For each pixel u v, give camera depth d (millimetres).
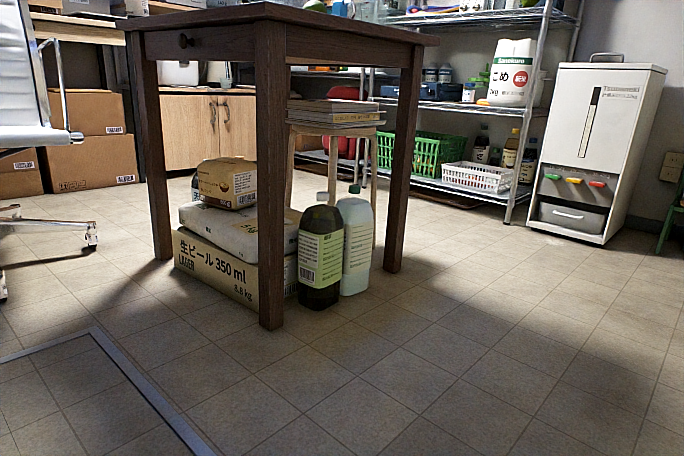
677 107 1757
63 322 1013
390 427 754
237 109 2603
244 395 812
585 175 1663
